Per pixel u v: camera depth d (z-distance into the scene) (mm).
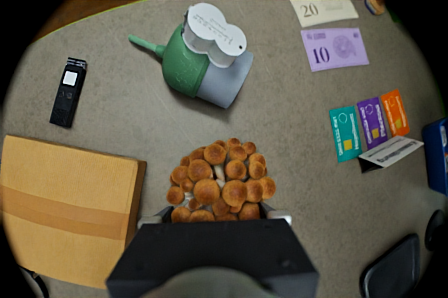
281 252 111
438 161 324
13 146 179
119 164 203
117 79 247
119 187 203
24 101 224
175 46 185
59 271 192
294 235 126
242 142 281
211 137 273
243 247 118
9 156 178
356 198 323
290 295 96
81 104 240
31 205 184
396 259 347
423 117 352
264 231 132
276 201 295
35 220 185
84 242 197
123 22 244
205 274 85
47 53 227
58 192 191
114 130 249
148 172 259
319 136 304
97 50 240
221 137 275
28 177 184
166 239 128
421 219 362
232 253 113
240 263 105
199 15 154
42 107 230
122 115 250
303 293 96
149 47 233
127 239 220
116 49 245
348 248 325
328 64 301
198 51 181
